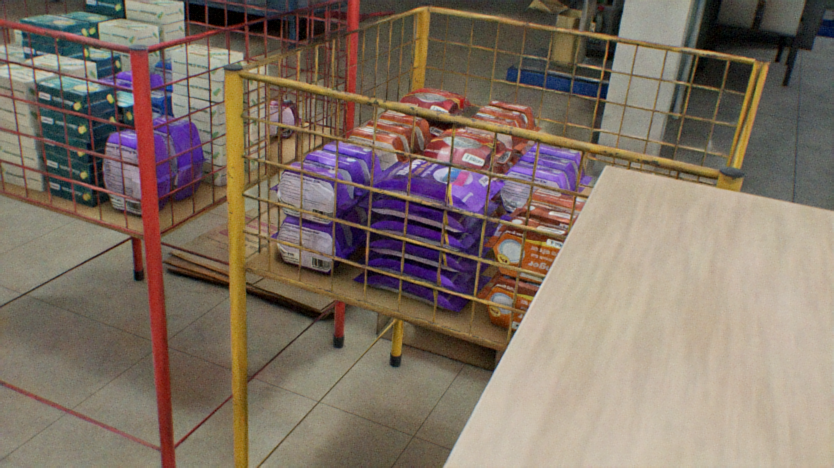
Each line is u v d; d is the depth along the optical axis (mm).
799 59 4987
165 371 1191
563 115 3510
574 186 1102
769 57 4969
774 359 486
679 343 494
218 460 1433
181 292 1936
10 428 1465
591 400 435
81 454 1420
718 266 595
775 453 407
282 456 1455
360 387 1656
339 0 1407
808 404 448
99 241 2135
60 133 1144
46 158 1178
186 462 1422
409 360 1756
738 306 542
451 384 1690
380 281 1017
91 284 1936
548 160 1098
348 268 1068
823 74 4657
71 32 1315
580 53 3864
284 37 4425
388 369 1720
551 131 3293
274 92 3478
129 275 1989
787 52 5155
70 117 1124
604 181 733
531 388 441
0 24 1064
